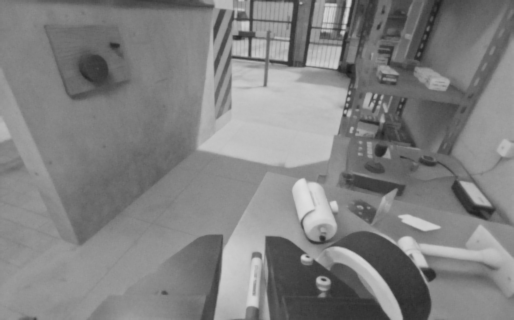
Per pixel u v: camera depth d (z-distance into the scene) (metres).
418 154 0.938
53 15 1.021
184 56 1.924
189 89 2.088
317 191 0.469
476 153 0.840
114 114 1.412
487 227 0.495
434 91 0.956
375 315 0.082
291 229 0.461
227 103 2.899
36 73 1.006
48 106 1.073
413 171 0.825
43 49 1.012
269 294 0.127
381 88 0.968
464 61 1.060
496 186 0.715
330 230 0.416
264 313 0.327
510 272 0.365
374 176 0.701
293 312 0.082
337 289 0.107
